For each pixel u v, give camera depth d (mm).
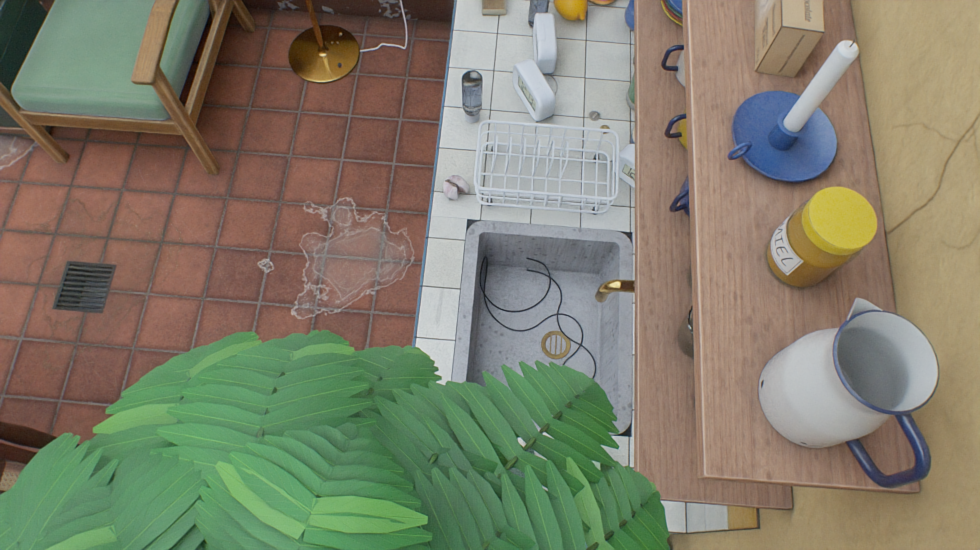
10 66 2406
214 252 2501
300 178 2617
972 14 620
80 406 2291
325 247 2517
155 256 2491
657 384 957
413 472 286
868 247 729
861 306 561
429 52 2840
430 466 287
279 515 220
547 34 1639
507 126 1649
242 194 2588
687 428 936
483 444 304
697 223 736
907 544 655
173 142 2663
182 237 2520
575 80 1701
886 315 557
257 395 275
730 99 794
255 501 223
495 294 1672
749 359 683
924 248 669
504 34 1750
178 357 374
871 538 717
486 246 1609
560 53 1730
